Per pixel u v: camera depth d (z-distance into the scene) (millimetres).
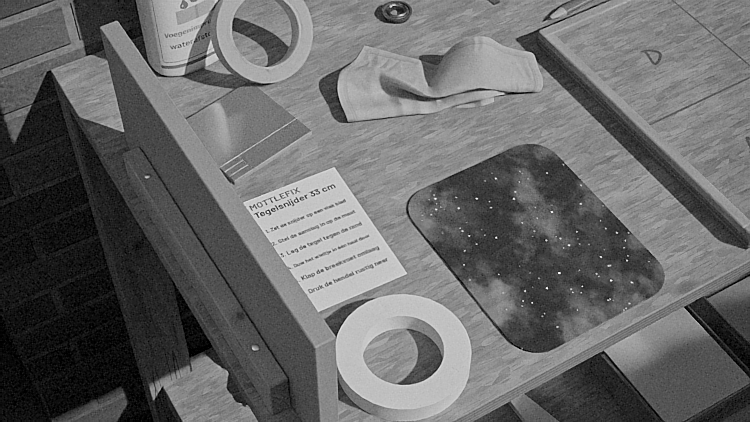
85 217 1427
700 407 1602
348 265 1059
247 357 950
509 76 1185
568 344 1003
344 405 965
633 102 1177
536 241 1073
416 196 1110
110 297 1562
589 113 1184
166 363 1660
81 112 1190
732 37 1240
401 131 1170
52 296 1497
